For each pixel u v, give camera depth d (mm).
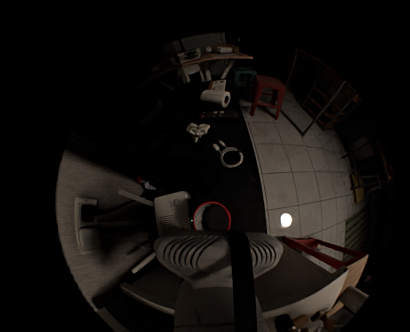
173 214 291
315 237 788
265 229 305
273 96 772
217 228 310
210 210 316
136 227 294
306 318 77
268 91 964
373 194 676
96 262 89
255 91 606
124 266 187
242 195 317
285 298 117
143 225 334
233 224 312
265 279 211
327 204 802
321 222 795
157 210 296
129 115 95
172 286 199
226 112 329
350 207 760
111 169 188
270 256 65
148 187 297
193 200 325
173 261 55
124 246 216
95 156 113
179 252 55
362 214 709
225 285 63
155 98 151
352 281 133
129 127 108
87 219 79
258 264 63
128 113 90
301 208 824
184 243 58
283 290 151
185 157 319
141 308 94
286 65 656
